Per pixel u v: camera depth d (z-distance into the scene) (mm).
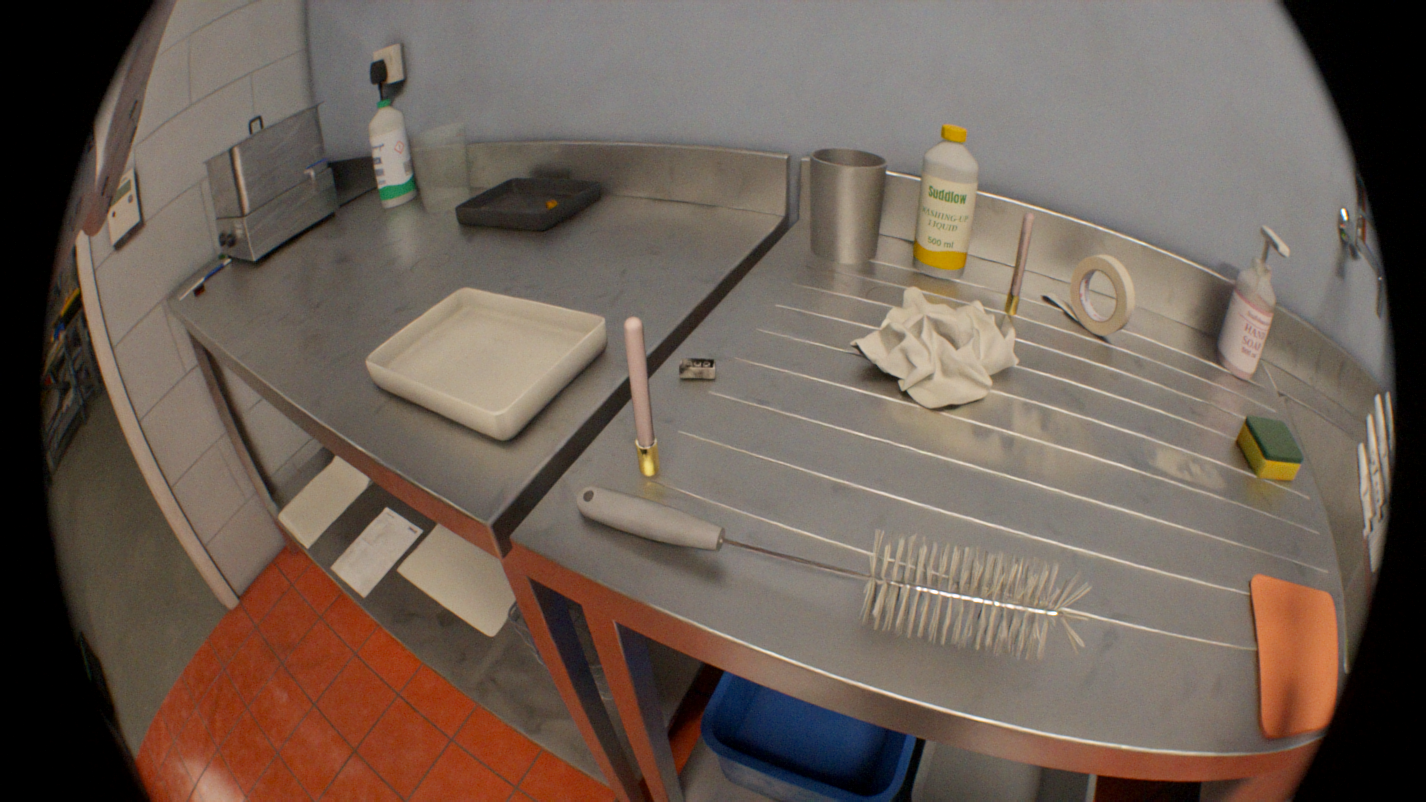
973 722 267
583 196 883
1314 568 266
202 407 1101
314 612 1288
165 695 887
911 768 848
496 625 1096
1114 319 542
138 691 825
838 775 850
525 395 457
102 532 1304
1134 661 270
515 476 425
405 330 556
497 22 863
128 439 847
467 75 956
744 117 798
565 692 619
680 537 355
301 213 983
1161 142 524
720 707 798
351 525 1297
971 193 613
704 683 1216
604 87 863
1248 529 329
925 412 474
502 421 442
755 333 577
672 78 808
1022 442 440
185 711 886
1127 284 519
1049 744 251
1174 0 394
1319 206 371
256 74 970
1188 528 343
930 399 480
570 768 1045
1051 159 627
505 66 912
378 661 1202
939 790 802
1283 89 329
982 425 457
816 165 659
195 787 701
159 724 787
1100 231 623
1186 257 580
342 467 1457
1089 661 279
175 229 883
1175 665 258
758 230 796
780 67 732
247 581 1309
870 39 655
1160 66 467
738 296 639
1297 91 303
